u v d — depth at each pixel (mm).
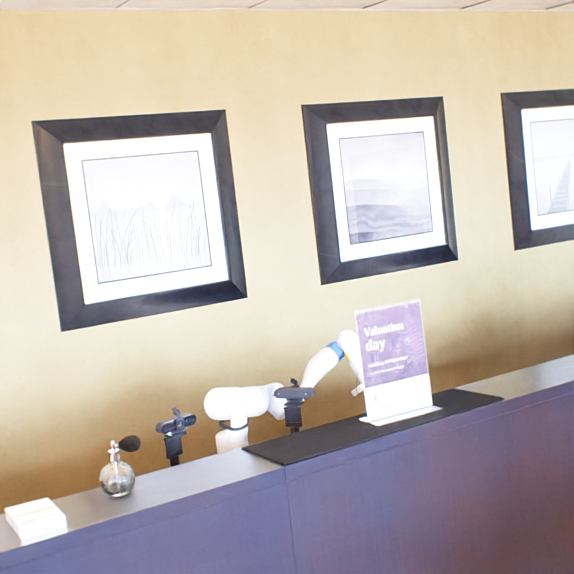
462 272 4584
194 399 3823
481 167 4631
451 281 4547
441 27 4467
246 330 3944
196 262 3777
